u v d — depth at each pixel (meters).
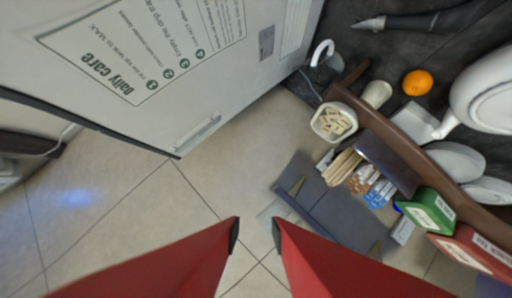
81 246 0.459
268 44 0.267
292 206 0.338
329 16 0.303
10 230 0.478
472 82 0.144
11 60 0.074
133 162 0.576
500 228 0.186
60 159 0.588
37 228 0.479
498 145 0.211
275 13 0.216
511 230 0.182
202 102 0.265
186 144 0.328
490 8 0.143
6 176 0.441
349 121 0.292
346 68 0.381
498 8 0.141
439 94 0.243
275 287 0.425
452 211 0.227
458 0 0.150
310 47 0.391
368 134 0.289
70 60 0.093
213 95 0.272
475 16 0.150
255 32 0.222
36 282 0.416
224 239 0.058
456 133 0.258
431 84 0.227
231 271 0.444
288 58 0.360
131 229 0.488
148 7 0.107
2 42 0.070
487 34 0.152
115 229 0.486
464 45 0.169
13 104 0.396
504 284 0.229
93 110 0.137
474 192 0.267
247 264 0.452
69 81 0.102
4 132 0.413
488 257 0.196
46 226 0.482
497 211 0.251
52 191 0.533
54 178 0.555
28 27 0.071
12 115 0.410
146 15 0.111
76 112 0.124
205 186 0.540
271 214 0.504
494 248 0.201
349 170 0.316
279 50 0.307
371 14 0.237
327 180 0.321
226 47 0.208
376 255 0.444
